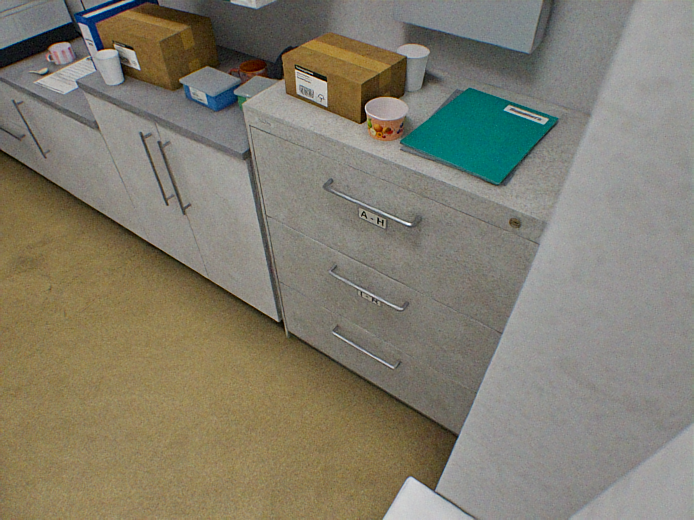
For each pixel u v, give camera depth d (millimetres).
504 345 357
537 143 1020
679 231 225
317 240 1334
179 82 1483
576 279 279
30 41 2021
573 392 344
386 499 1486
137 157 1654
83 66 1969
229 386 1760
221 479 1530
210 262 1860
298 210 1288
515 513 534
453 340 1245
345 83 1027
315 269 1433
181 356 1848
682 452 227
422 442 1612
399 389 1609
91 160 1932
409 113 1106
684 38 177
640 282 255
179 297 2051
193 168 1466
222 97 1373
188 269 2162
